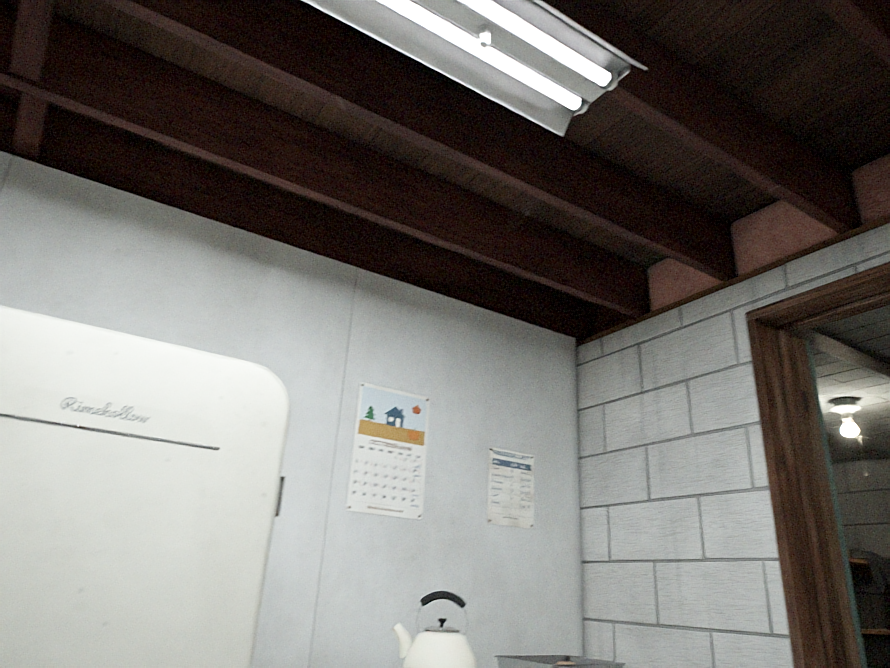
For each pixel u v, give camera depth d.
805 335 2.308
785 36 1.568
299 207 2.312
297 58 1.481
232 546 1.149
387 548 2.054
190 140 1.716
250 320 2.030
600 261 2.513
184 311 1.926
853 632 1.855
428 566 2.113
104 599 1.019
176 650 1.052
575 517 2.519
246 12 1.441
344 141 1.999
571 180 1.904
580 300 2.994
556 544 2.428
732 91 1.743
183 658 1.054
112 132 2.021
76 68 1.605
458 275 2.629
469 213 2.201
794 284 2.002
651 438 2.330
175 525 1.106
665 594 2.118
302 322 2.127
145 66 1.708
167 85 1.727
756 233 2.214
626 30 1.532
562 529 2.465
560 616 2.340
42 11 1.443
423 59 1.325
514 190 2.219
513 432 2.476
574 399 2.708
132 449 1.104
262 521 1.193
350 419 2.117
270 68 1.443
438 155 2.064
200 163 2.153
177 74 1.753
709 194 2.181
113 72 1.655
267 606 1.807
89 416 1.084
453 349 2.437
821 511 1.961
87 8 1.601
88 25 1.651
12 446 1.013
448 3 1.213
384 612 1.986
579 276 2.418
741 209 2.252
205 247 2.021
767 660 1.787
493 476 2.361
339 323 2.202
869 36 1.278
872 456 3.969
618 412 2.500
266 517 1.200
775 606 1.805
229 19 1.410
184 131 1.714
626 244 2.512
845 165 2.003
